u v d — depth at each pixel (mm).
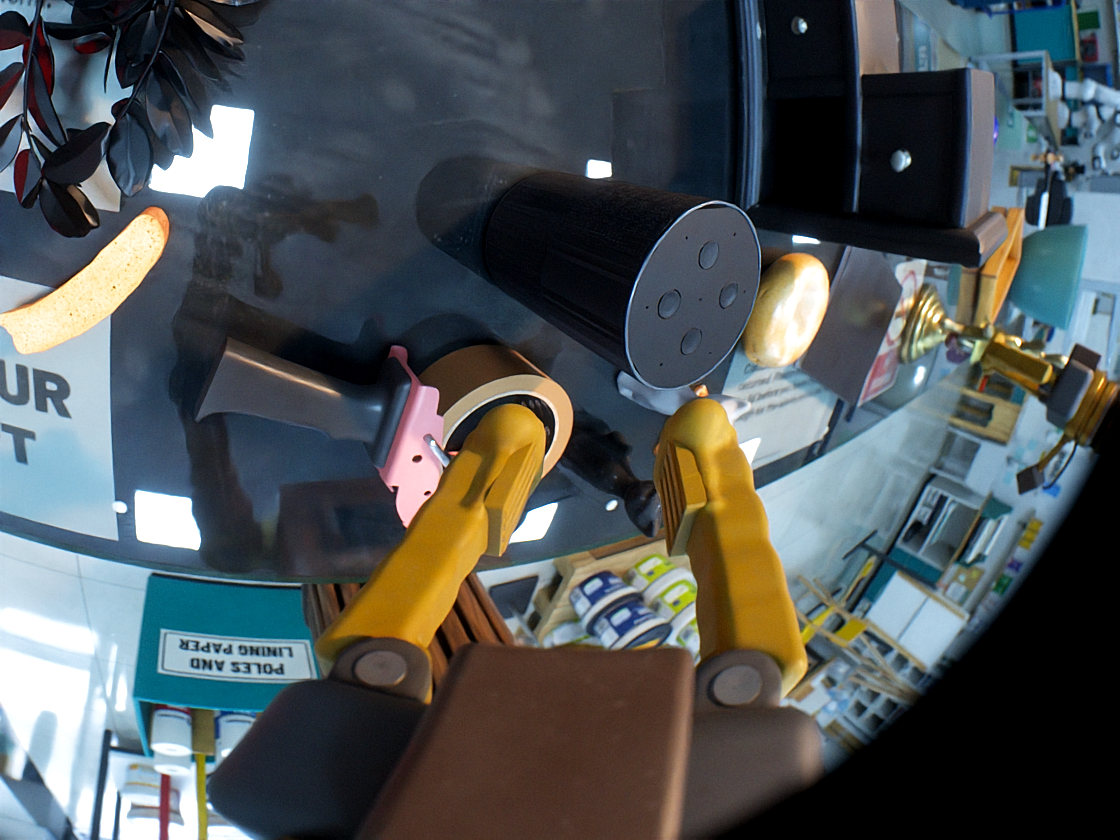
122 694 1155
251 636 1025
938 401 2197
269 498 320
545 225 276
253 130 326
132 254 286
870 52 271
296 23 331
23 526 286
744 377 393
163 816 425
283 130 329
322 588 564
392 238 338
